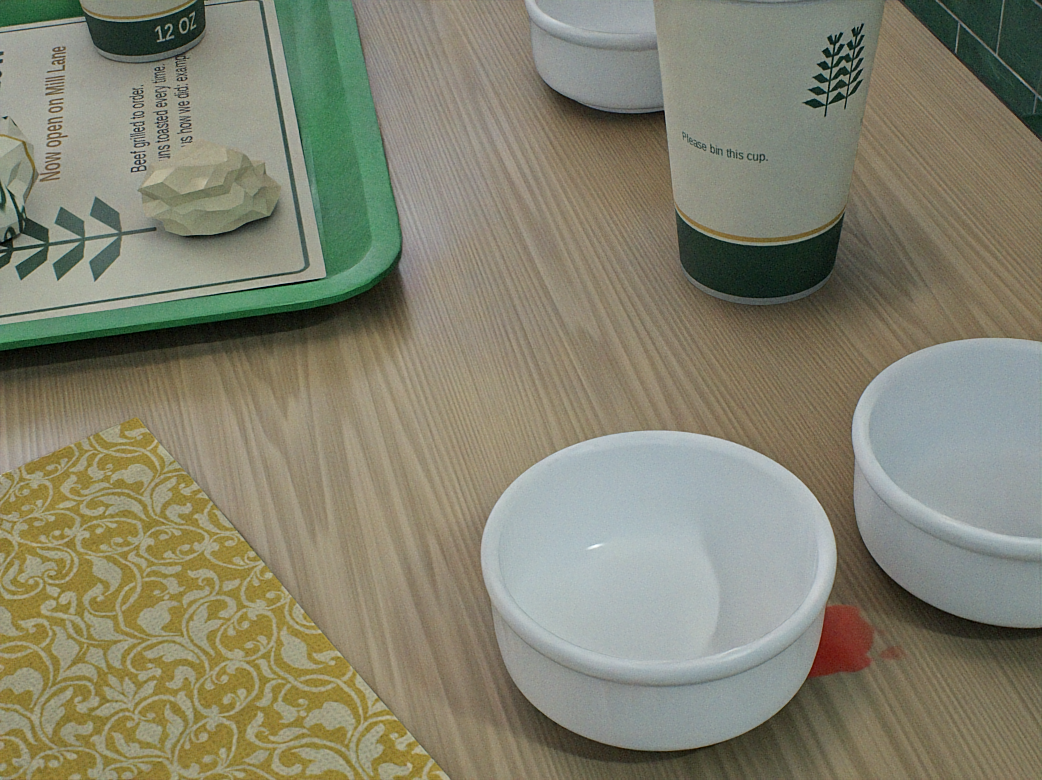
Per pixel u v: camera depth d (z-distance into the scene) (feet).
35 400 2.033
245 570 1.767
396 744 1.576
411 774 1.547
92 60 2.738
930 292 2.125
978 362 1.793
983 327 2.061
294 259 2.232
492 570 1.540
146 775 1.551
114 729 1.598
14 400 2.035
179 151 2.261
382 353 2.076
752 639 1.628
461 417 1.968
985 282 2.137
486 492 1.861
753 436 1.916
